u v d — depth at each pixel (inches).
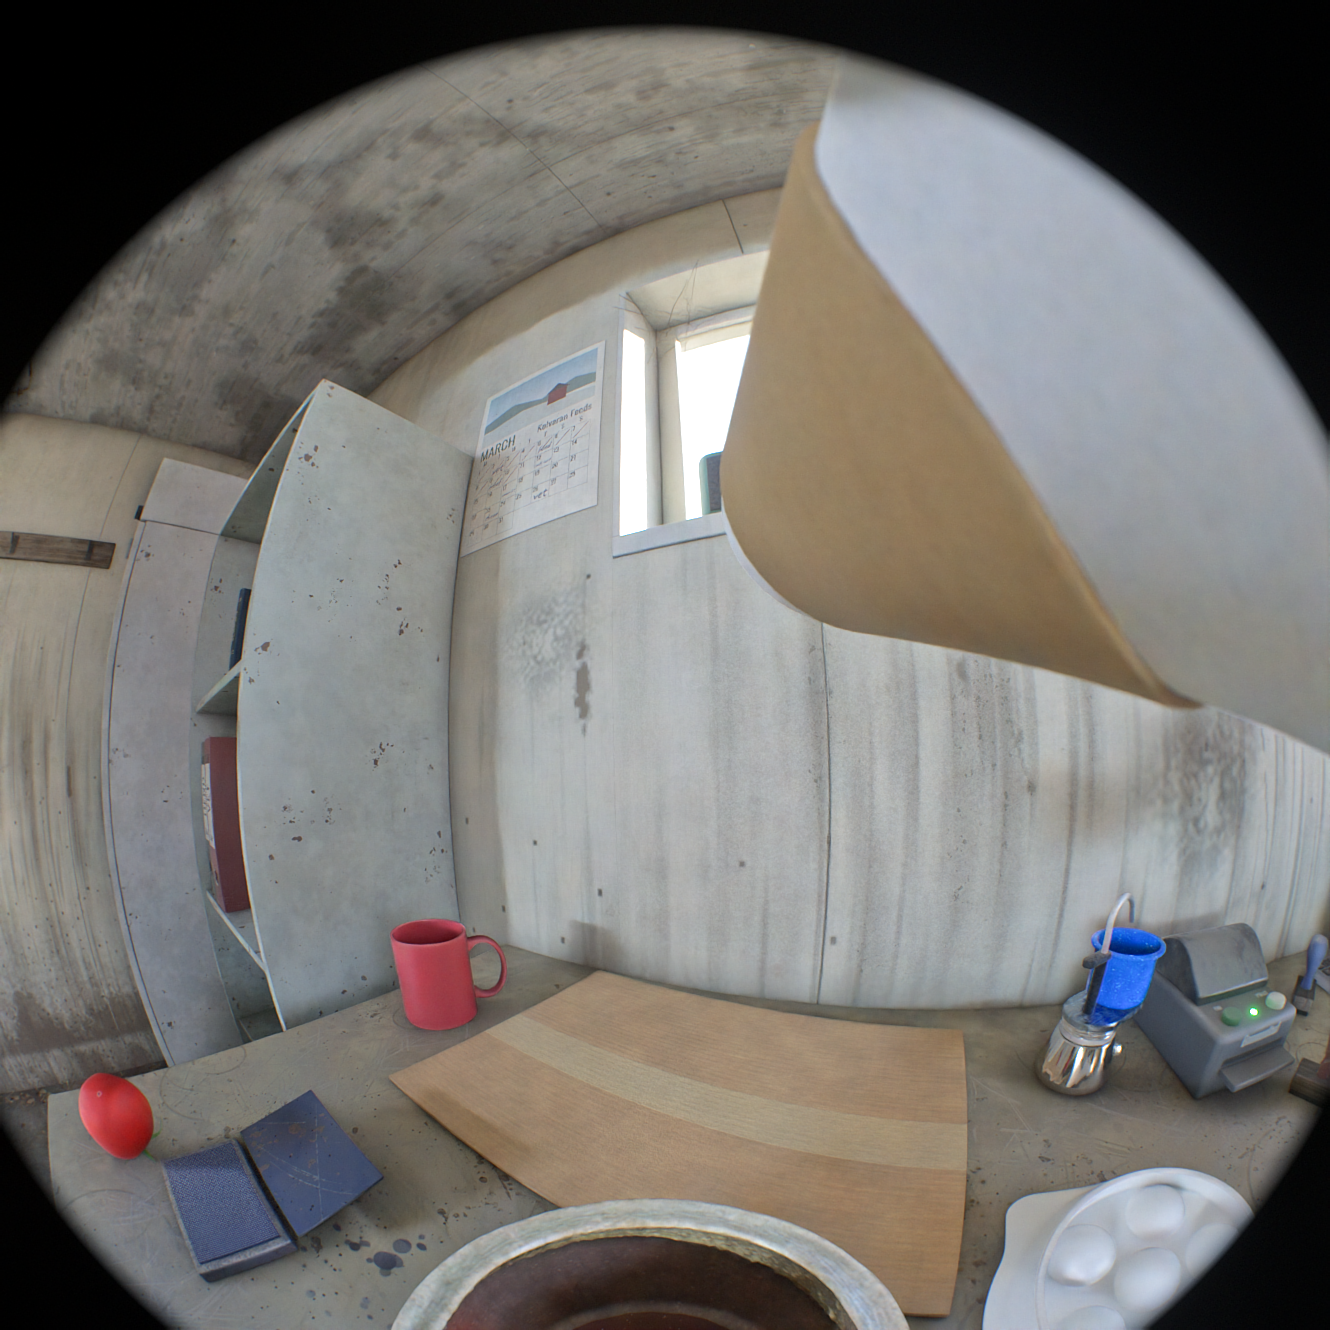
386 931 21.08
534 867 23.20
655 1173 8.18
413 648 23.32
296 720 16.98
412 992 14.43
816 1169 7.76
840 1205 6.39
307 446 14.82
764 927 17.99
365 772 20.66
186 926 23.88
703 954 19.17
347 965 18.51
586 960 21.94
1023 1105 7.78
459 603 25.72
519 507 23.52
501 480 24.32
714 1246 4.42
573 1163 8.44
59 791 20.19
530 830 23.24
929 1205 5.58
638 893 20.50
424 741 24.28
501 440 24.54
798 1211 6.47
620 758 20.76
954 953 14.50
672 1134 9.69
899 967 15.48
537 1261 3.94
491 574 24.49
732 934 18.59
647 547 19.77
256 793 15.05
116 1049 20.07
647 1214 4.61
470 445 26.12
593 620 21.33
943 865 14.86
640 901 20.47
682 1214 4.60
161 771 23.14
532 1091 11.42
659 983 19.81
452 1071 11.88
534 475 23.08
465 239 18.38
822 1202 6.61
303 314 19.98
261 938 14.45
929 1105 9.13
